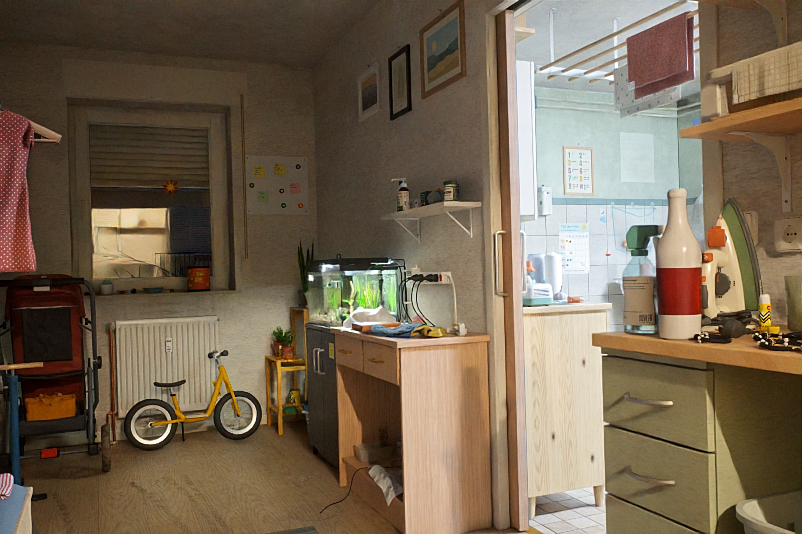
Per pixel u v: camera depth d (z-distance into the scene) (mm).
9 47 4305
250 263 4850
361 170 4166
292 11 3949
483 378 2813
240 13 3957
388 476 2919
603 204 6009
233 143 4819
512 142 2750
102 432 3726
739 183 1715
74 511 3160
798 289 1578
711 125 1510
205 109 4860
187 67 4706
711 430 1265
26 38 4267
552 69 4055
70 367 3856
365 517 2978
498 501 2790
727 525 1276
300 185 4984
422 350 2711
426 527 2713
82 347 3859
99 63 4488
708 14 1772
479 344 2807
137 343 4468
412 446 2692
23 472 3825
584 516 2921
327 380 3666
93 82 4473
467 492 2782
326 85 4749
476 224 2915
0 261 2505
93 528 2938
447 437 2750
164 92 4637
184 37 4329
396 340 2694
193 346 4599
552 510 2999
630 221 6118
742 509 1221
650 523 1401
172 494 3366
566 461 2932
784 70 1403
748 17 1678
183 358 4575
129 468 3845
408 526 2684
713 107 1766
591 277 5955
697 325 1330
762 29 1644
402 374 2679
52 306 3693
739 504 1248
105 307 4502
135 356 4458
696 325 1328
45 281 3460
